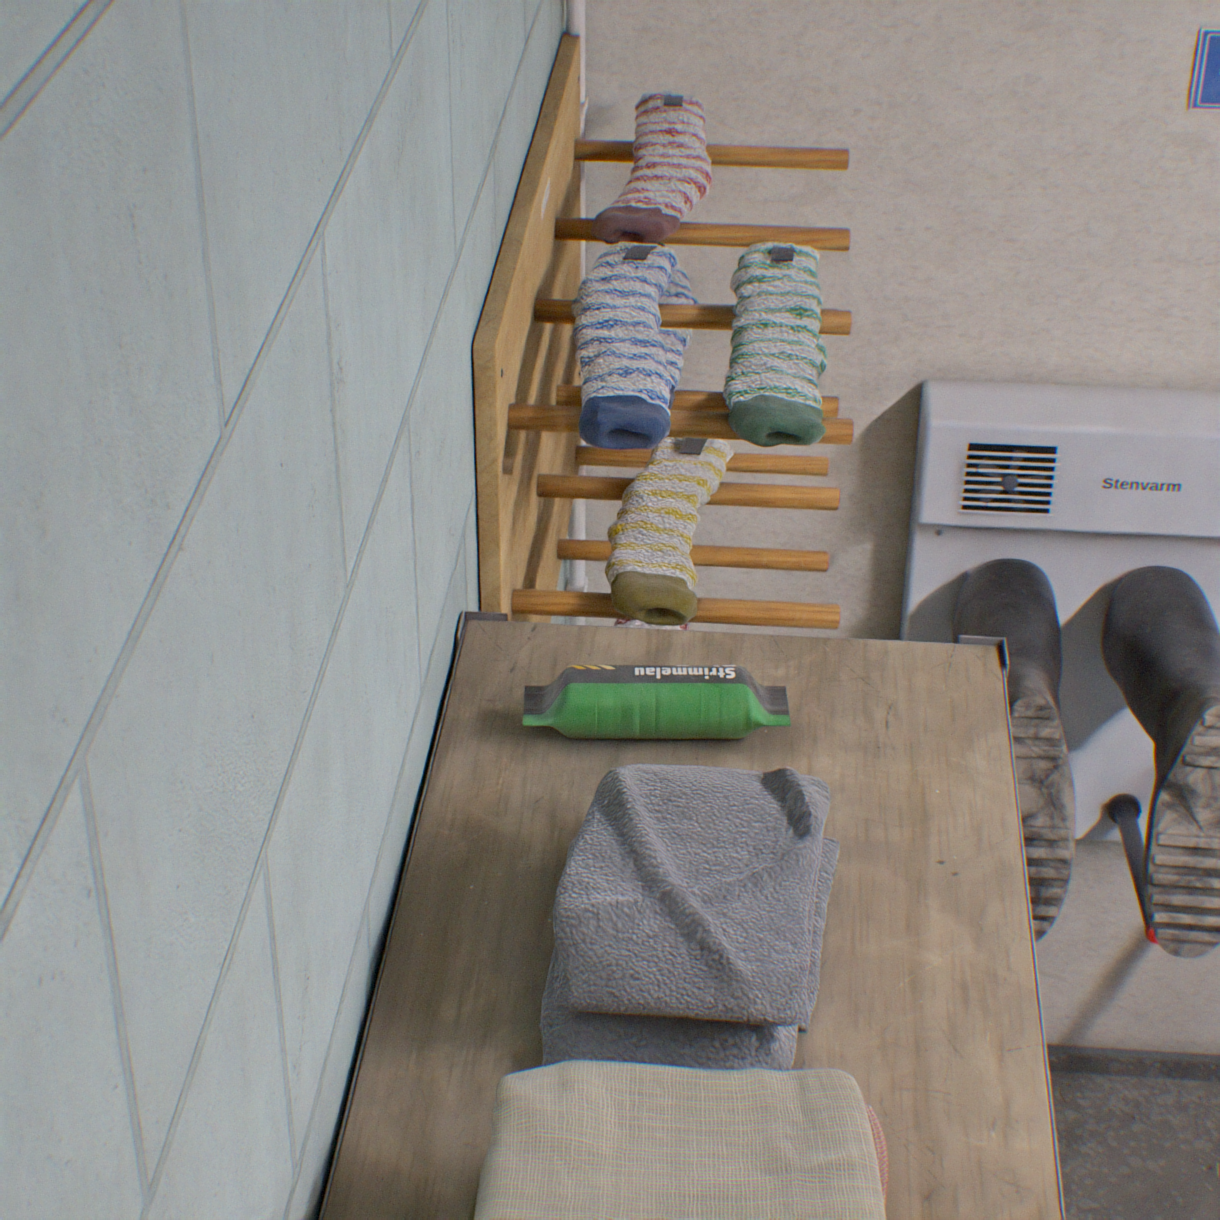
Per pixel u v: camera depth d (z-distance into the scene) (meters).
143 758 0.880
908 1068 1.378
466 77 1.681
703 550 2.380
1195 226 2.560
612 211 2.143
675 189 2.187
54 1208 0.793
